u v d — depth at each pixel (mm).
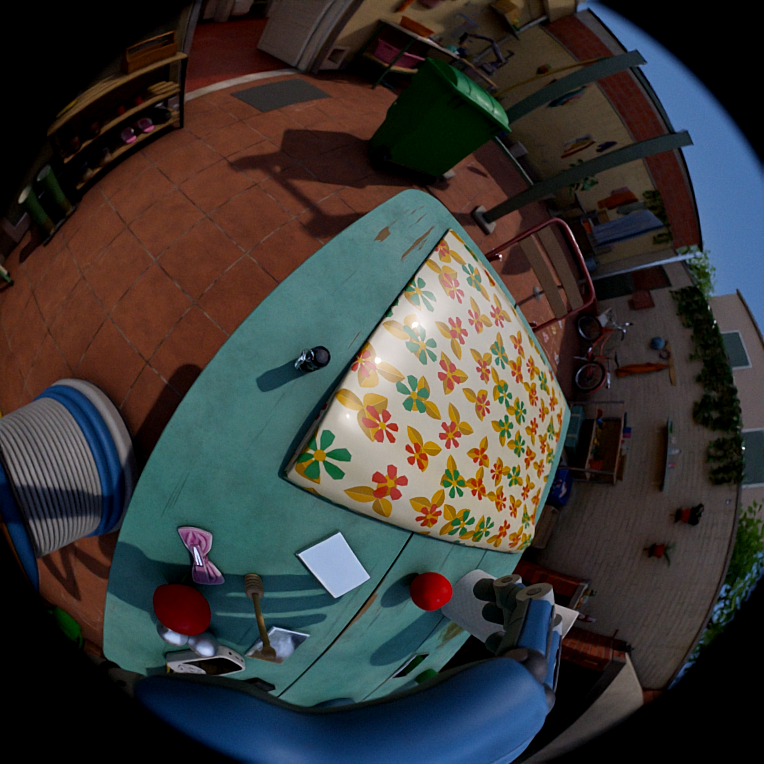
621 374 2305
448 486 294
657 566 720
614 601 821
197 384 170
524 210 2506
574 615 160
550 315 2400
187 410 163
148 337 584
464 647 1177
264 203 844
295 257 931
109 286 456
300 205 943
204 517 155
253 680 97
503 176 2360
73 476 177
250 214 811
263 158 819
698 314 1455
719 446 732
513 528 383
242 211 789
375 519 254
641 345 2241
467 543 320
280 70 758
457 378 336
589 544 1482
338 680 168
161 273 605
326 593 206
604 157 726
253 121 748
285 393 216
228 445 181
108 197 350
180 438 156
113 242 436
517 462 422
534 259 737
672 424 1338
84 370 389
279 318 217
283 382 216
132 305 535
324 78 992
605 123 1384
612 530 1386
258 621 108
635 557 985
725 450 644
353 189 1108
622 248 3067
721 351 992
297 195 933
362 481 225
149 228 542
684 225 1641
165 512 132
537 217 2798
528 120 2235
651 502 1206
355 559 227
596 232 1917
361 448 227
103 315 449
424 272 320
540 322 2191
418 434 288
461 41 790
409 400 287
